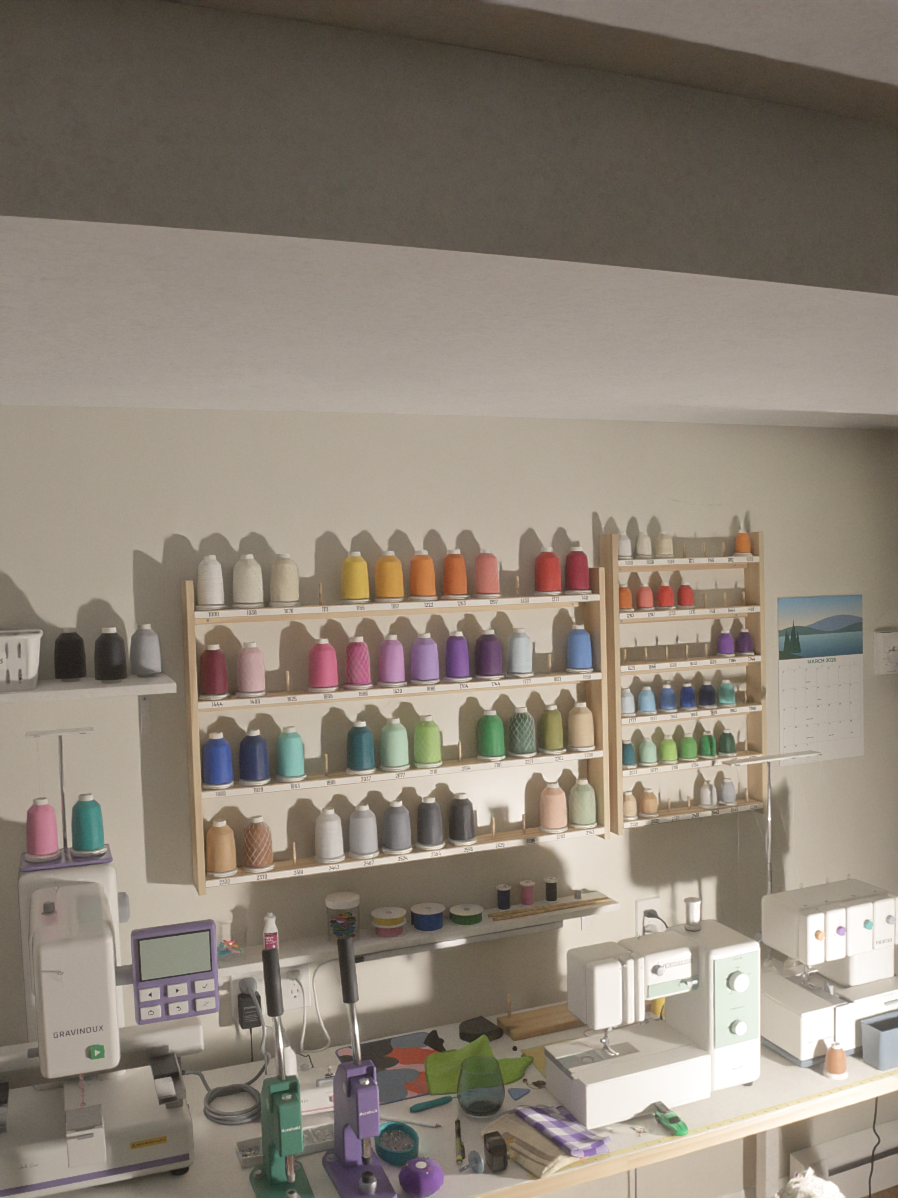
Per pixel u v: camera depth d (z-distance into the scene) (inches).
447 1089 78.13
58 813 79.02
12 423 77.27
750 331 35.26
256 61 23.42
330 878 87.11
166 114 22.72
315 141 23.98
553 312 31.96
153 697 81.52
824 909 81.21
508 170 25.80
